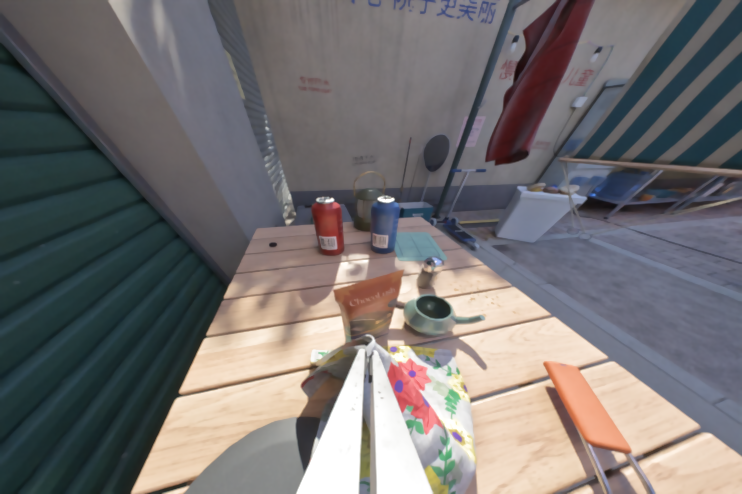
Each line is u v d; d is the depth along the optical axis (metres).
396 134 1.707
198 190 0.551
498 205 2.600
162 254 0.550
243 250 0.741
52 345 0.316
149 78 0.382
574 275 1.423
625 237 1.979
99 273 0.390
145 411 0.433
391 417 0.097
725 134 0.635
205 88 0.582
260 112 2.069
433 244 0.578
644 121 0.771
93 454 0.343
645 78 0.745
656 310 1.151
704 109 0.660
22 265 0.296
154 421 0.447
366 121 1.590
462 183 1.718
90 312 0.371
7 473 0.253
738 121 0.612
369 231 0.646
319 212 0.416
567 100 1.780
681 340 0.983
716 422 0.702
